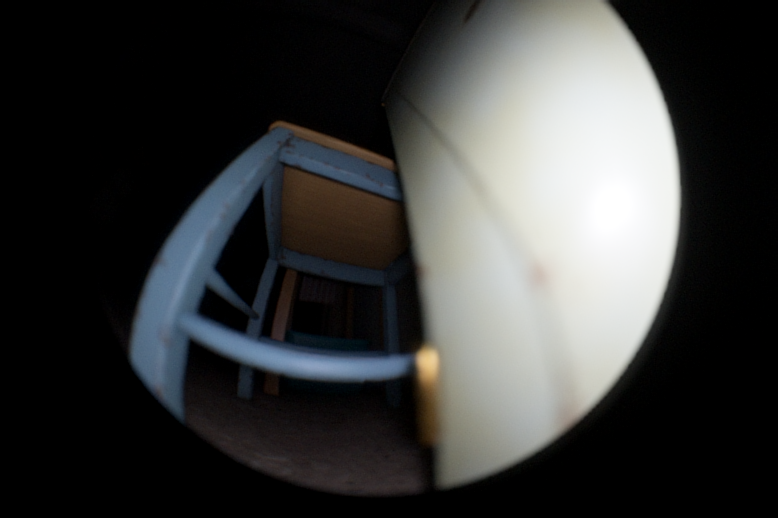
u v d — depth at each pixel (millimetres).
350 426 128
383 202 345
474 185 73
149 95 668
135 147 554
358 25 1333
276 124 230
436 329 62
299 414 139
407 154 164
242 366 176
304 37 1533
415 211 118
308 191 322
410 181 140
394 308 455
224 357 326
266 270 376
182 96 1409
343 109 2276
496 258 51
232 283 1615
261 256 2605
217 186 116
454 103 101
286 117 2275
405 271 448
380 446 68
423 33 261
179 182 2059
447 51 131
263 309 303
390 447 64
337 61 1816
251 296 2346
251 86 1857
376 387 431
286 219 375
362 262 509
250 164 153
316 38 1568
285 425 84
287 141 223
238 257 2508
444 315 62
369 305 806
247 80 1780
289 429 76
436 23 196
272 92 1986
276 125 231
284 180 302
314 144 249
